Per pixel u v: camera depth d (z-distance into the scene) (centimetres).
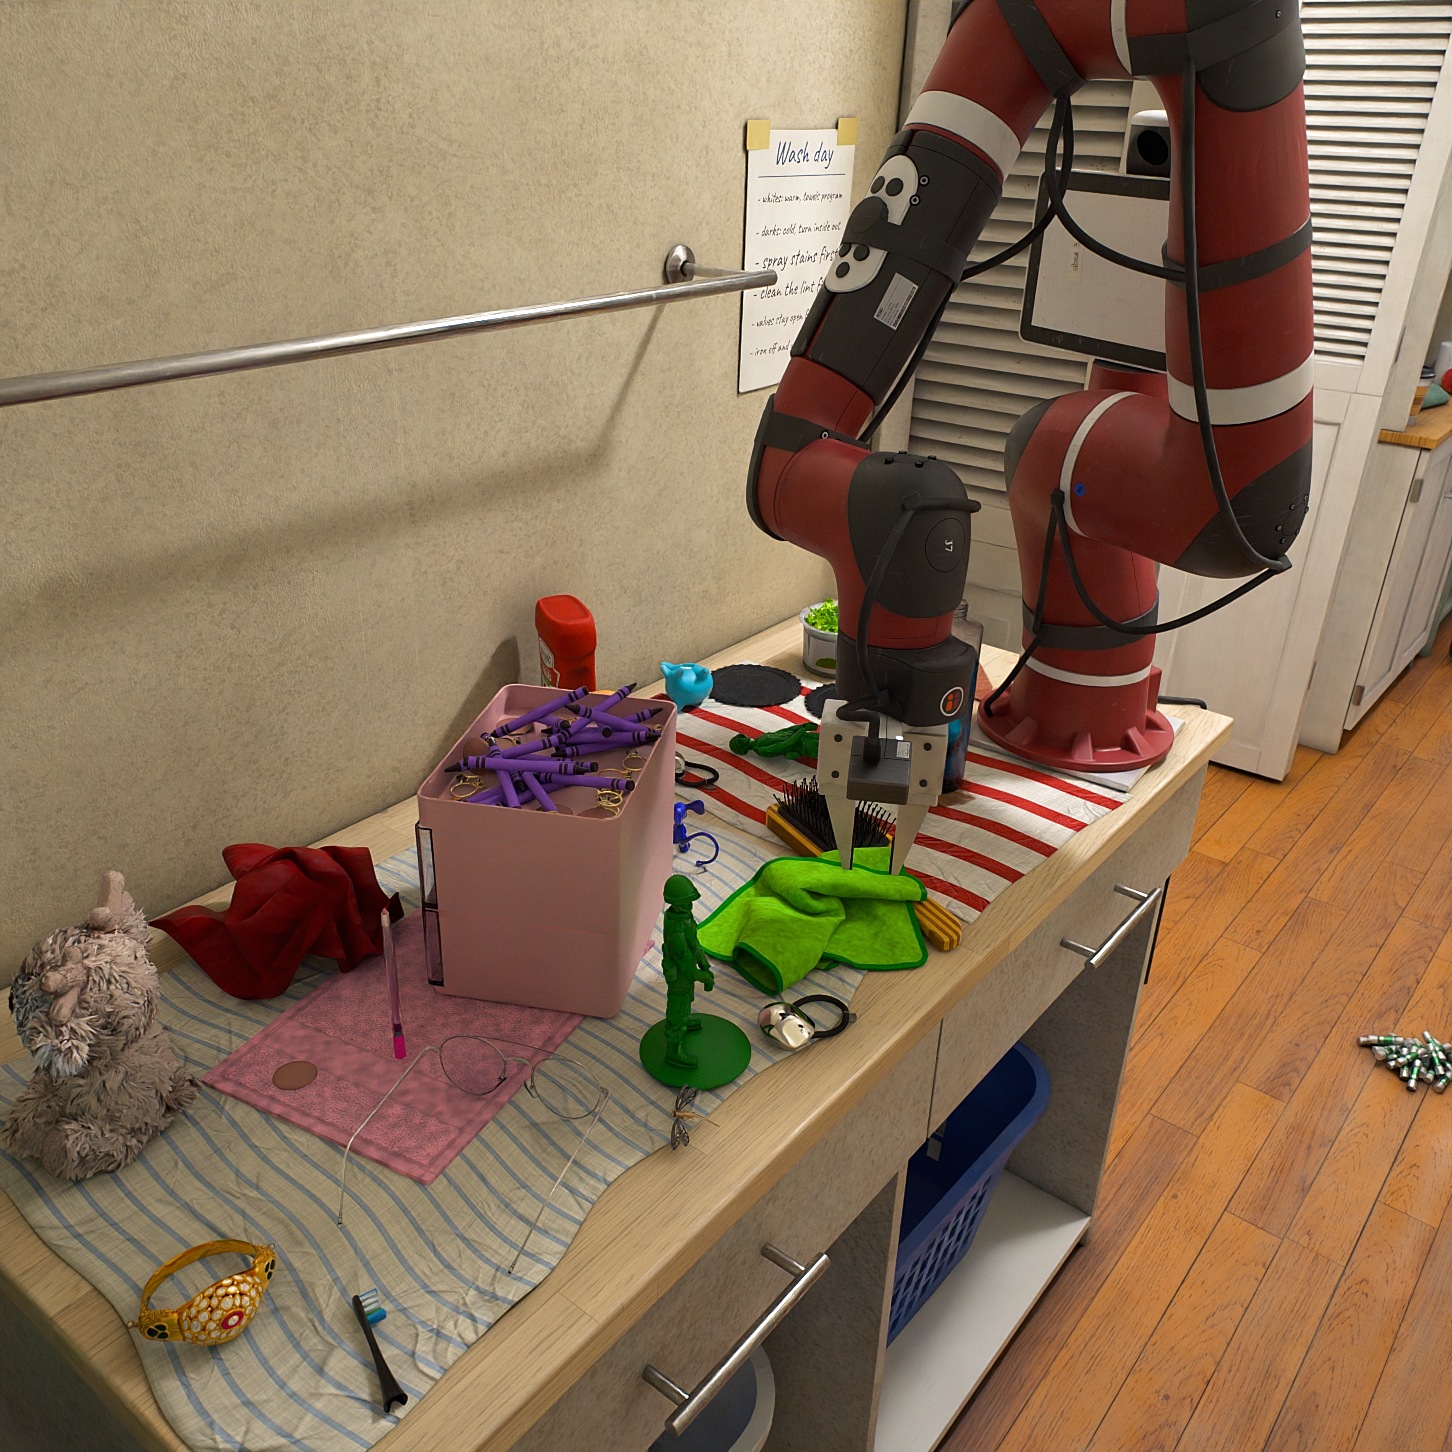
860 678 95.7
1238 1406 168.4
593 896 94.2
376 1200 83.6
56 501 93.7
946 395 178.4
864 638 87.6
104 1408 76.8
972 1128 184.5
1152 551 115.9
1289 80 88.8
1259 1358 174.7
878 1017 101.2
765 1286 97.5
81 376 81.2
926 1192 189.1
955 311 173.9
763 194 143.7
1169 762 140.6
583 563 139.2
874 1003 102.7
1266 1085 221.3
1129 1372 171.9
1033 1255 180.4
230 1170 85.6
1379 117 257.9
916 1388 161.9
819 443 97.8
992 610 185.9
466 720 132.5
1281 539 110.0
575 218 123.8
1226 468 105.3
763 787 132.7
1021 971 122.8
